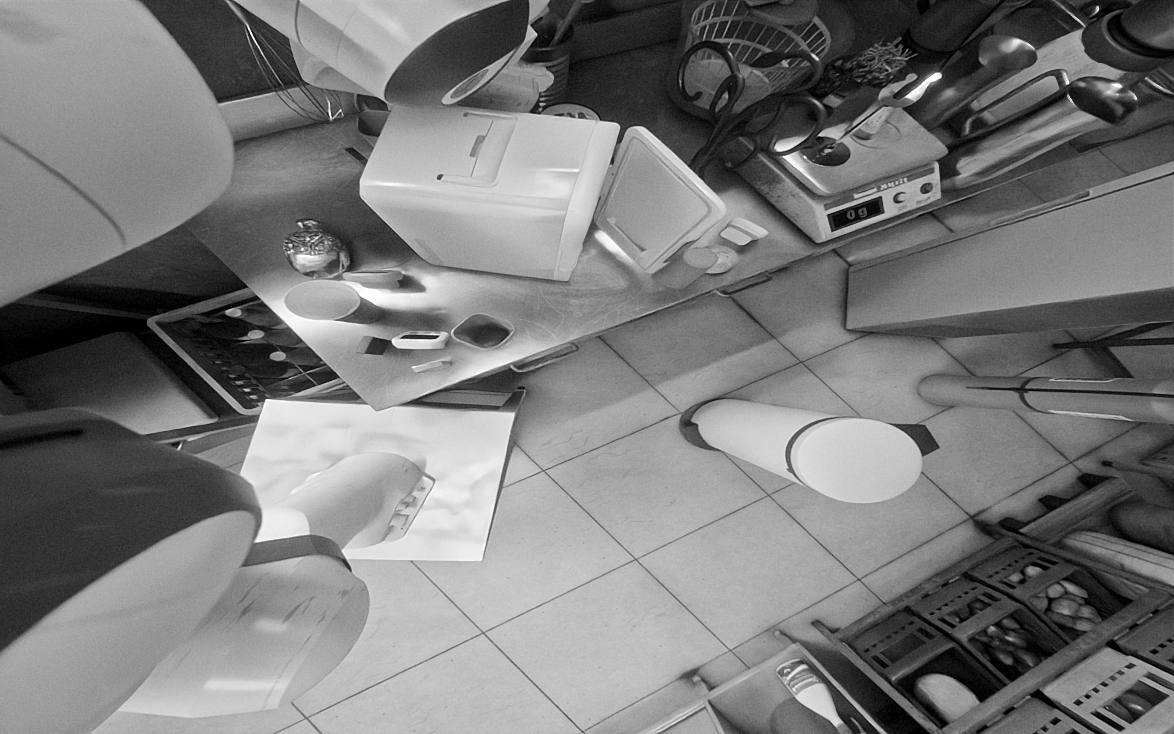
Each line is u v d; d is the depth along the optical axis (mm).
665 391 1427
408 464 591
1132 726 831
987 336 1626
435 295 550
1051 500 1489
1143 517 1338
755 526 1376
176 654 221
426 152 314
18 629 58
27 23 63
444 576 1237
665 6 602
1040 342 1651
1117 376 1529
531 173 313
